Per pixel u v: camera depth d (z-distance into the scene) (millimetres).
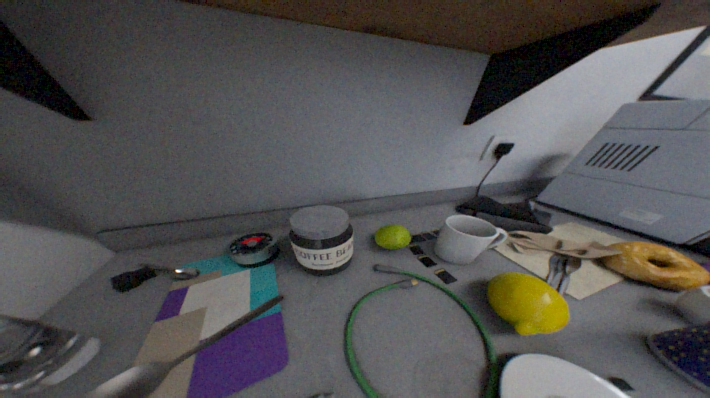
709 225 336
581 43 232
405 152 414
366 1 187
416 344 206
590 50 227
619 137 404
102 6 181
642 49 427
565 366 176
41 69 191
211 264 311
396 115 349
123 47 201
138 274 272
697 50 469
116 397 158
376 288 274
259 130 295
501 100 328
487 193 609
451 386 173
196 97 246
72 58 196
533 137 516
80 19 182
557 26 229
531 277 227
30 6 170
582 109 502
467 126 419
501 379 166
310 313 237
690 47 461
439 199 547
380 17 215
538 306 193
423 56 297
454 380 177
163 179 299
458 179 537
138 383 169
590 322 231
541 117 473
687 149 338
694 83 563
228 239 381
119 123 240
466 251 292
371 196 473
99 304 244
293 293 264
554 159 627
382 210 499
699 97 627
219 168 315
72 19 181
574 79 424
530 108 441
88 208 294
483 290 273
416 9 199
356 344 205
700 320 223
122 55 205
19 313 227
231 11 208
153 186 302
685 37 444
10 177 242
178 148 278
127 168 275
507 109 422
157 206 325
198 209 352
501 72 318
